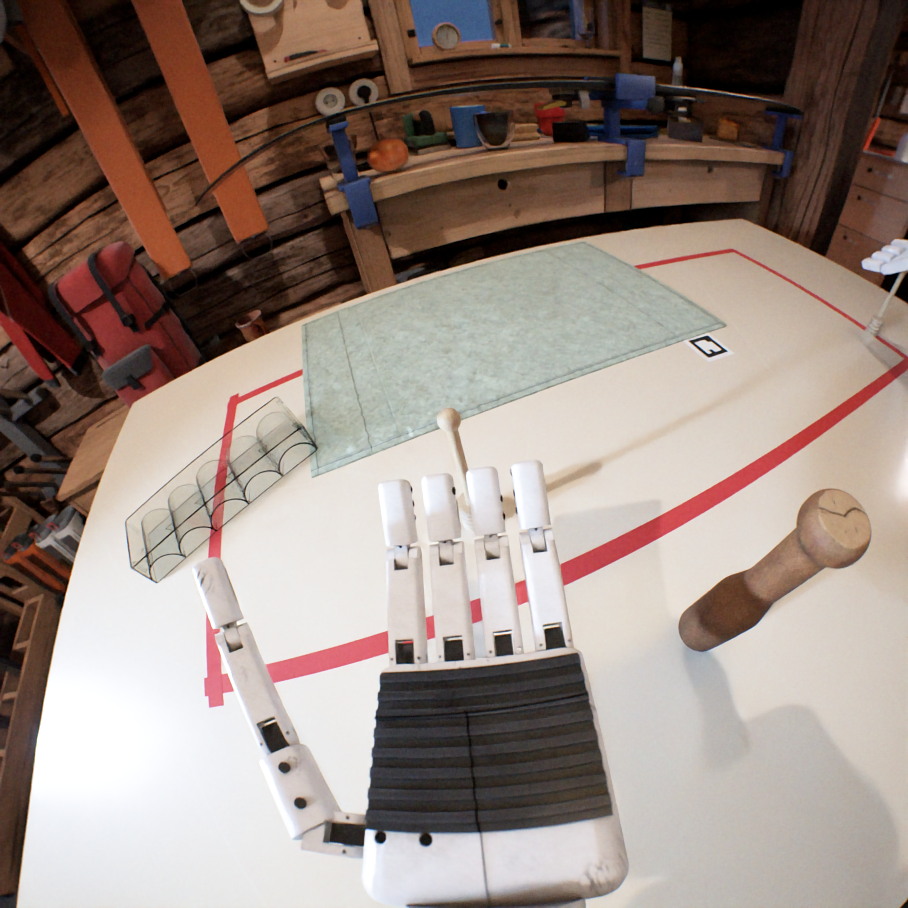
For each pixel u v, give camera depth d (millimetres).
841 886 71
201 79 492
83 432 1129
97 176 630
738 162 742
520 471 158
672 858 109
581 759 85
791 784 113
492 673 116
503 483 286
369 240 691
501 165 609
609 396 326
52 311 849
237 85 631
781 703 143
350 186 552
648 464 272
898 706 113
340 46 633
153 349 808
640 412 308
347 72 711
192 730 188
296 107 736
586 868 60
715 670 169
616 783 144
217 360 526
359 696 200
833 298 388
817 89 531
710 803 122
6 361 794
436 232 728
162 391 510
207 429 408
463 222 729
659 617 200
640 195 776
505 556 153
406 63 718
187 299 1009
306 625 236
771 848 96
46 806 137
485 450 310
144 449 414
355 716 192
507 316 436
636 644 193
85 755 169
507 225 761
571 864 62
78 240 711
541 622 137
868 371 285
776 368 313
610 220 1335
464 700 110
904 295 1096
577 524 253
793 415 271
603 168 704
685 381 323
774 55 572
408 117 819
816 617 166
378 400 372
